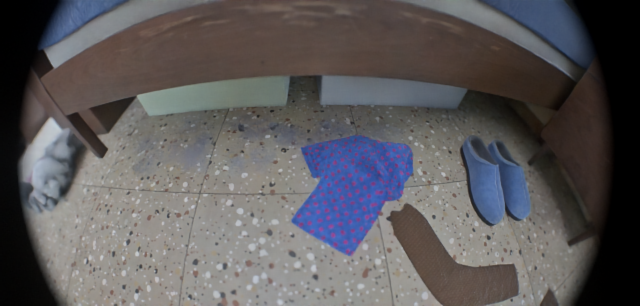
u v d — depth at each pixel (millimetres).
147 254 292
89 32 188
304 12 235
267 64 298
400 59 298
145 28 206
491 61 281
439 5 242
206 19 223
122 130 529
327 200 394
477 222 360
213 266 302
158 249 304
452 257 315
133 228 321
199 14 214
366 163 431
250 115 570
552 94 322
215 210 375
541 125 559
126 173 414
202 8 208
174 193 391
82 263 230
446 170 458
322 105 608
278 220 371
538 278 240
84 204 329
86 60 203
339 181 408
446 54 283
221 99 561
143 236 315
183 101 548
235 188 412
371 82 549
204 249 320
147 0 194
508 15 218
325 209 381
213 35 245
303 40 270
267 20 240
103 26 194
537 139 567
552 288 209
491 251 311
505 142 546
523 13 204
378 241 347
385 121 571
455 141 531
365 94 583
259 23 242
